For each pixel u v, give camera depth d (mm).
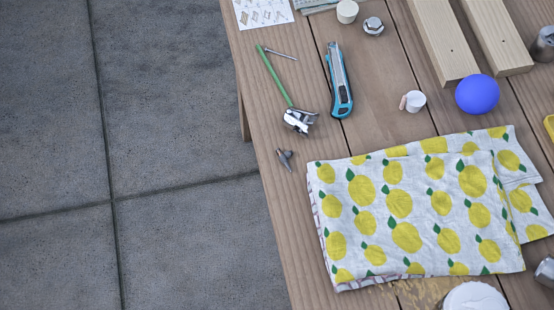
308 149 1062
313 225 997
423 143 1030
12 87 2019
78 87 2024
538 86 1129
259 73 1136
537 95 1120
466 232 975
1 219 1808
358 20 1197
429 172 1017
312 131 1079
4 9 2166
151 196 1846
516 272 967
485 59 1157
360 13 1205
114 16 2163
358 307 936
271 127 1082
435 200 994
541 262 969
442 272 944
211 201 1841
